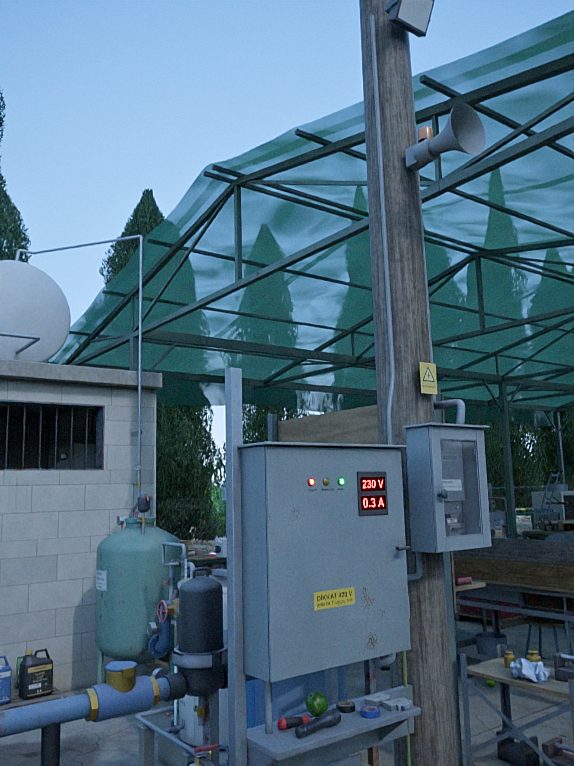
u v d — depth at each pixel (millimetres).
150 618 4347
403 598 2189
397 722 2219
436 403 2696
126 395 5507
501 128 3730
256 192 5275
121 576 4362
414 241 2699
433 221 5756
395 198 2710
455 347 9529
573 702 2744
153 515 5504
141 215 11952
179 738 3507
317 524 2018
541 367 11107
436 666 2414
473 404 12398
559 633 6376
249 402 9749
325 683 2897
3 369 4837
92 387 5342
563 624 4676
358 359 8090
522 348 9965
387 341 2636
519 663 3000
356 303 7550
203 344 6777
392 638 2136
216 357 8540
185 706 3441
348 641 2027
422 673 2404
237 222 4956
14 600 4780
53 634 4907
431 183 3429
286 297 7157
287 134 4113
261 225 5674
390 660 2278
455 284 7402
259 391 9857
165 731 3354
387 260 2634
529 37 2773
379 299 2686
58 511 5050
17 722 2102
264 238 5889
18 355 5590
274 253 6204
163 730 3346
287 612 1910
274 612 1883
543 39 2786
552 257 6716
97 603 4461
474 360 10157
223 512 17587
